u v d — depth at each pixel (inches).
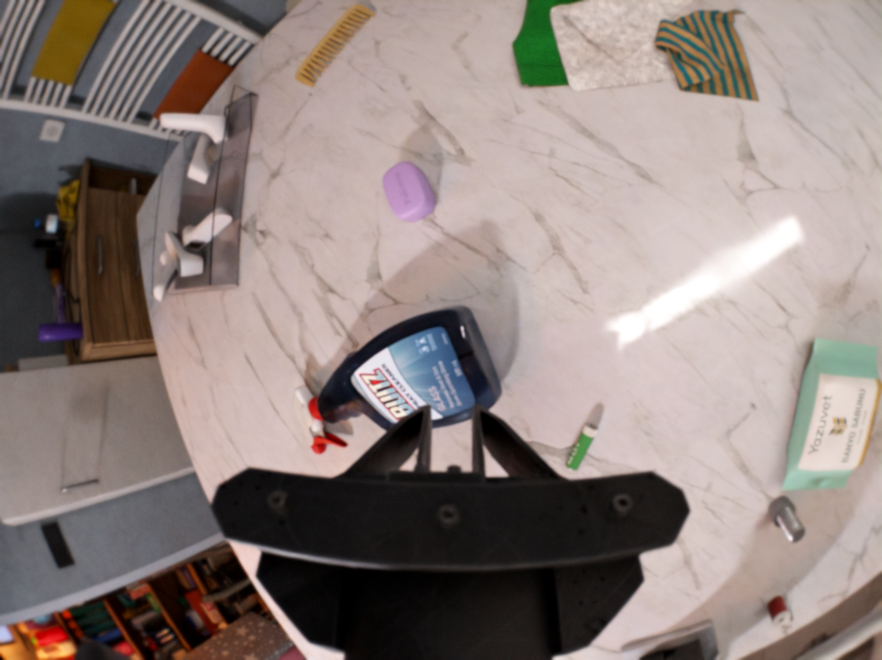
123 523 33.78
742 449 11.43
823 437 8.21
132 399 34.85
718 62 10.34
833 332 9.60
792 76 9.10
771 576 10.20
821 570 8.81
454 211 15.83
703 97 11.27
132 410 34.26
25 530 18.34
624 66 12.23
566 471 14.39
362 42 17.53
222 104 23.00
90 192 32.90
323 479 3.15
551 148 14.06
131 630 41.14
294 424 20.16
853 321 9.08
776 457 10.73
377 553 2.60
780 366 10.77
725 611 11.04
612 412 13.63
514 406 15.17
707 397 12.10
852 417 7.63
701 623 11.36
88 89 23.86
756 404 11.22
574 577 3.39
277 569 3.39
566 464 13.95
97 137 31.16
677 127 11.93
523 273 14.81
